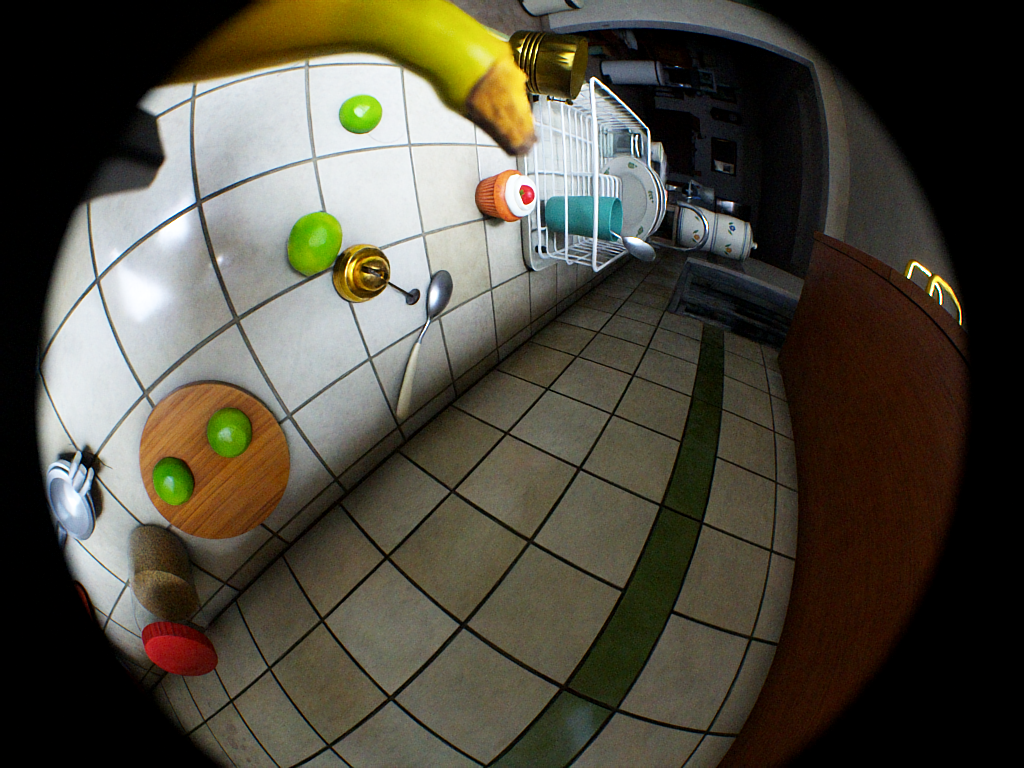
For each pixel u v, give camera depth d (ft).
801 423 0.976
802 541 0.608
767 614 0.496
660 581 0.718
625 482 1.033
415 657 0.598
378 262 0.719
